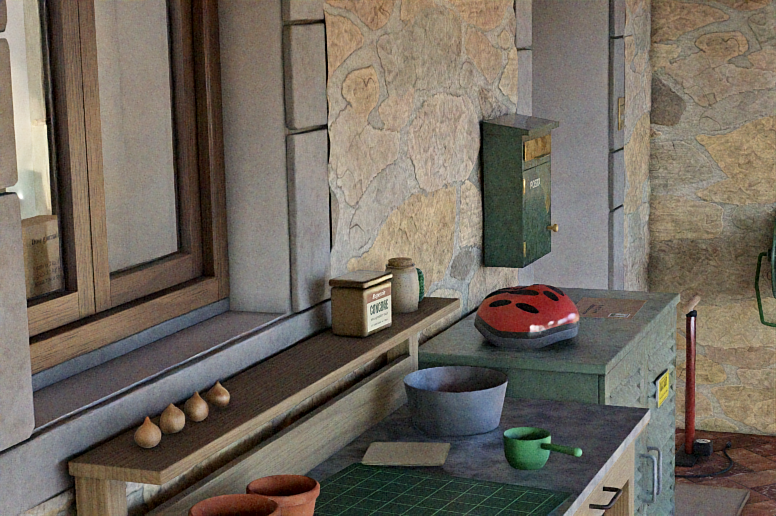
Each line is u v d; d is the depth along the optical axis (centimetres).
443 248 374.6
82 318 258.3
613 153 544.1
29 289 259.0
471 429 304.6
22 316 209.9
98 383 245.4
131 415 238.6
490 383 318.6
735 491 530.1
